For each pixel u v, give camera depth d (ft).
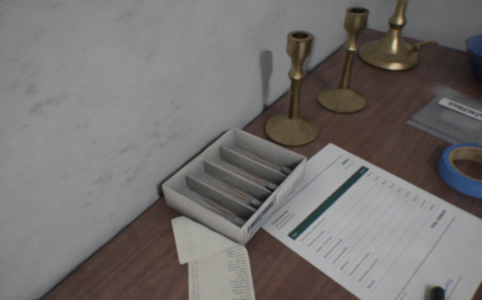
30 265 1.472
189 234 1.696
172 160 1.951
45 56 1.208
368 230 1.718
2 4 1.055
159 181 1.929
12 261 1.398
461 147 2.021
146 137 1.728
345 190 1.904
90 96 1.402
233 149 2.147
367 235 1.697
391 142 2.185
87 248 1.691
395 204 1.831
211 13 1.768
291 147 2.164
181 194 1.894
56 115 1.318
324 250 1.642
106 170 1.606
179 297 1.492
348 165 2.041
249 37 2.094
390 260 1.600
